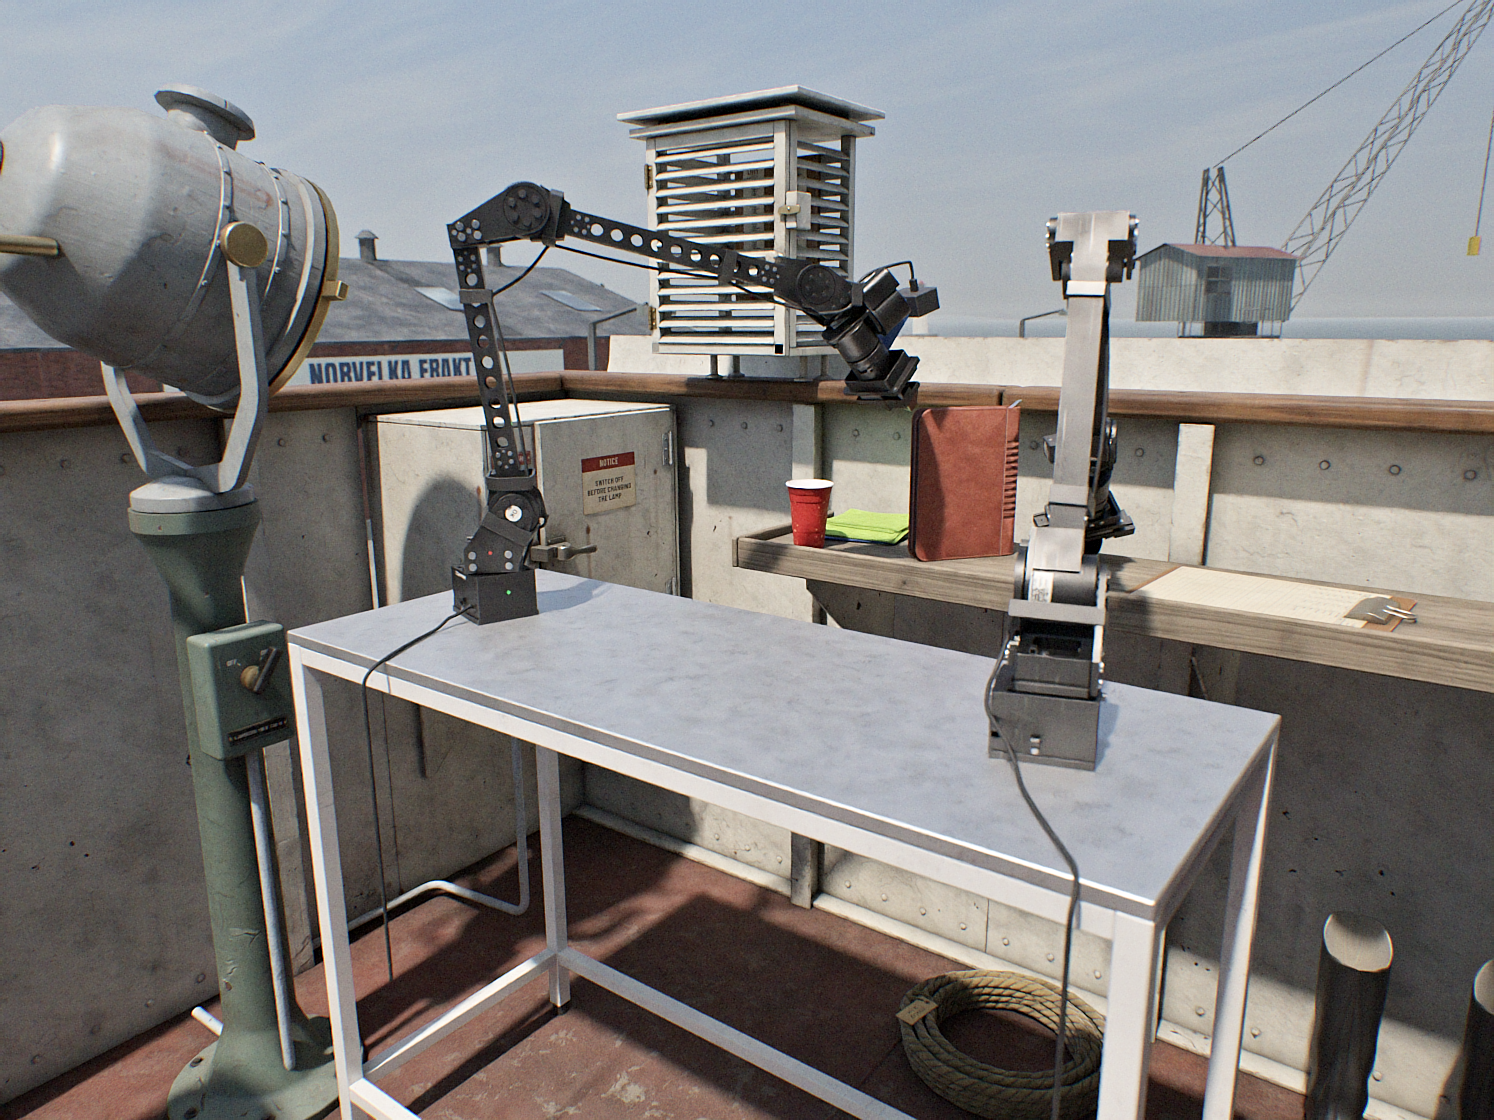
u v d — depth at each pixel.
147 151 1.281
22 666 1.630
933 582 1.545
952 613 1.968
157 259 1.286
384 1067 1.592
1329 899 1.662
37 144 1.236
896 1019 1.885
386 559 2.070
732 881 2.351
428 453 1.925
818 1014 1.899
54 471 1.629
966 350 2.016
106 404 1.614
